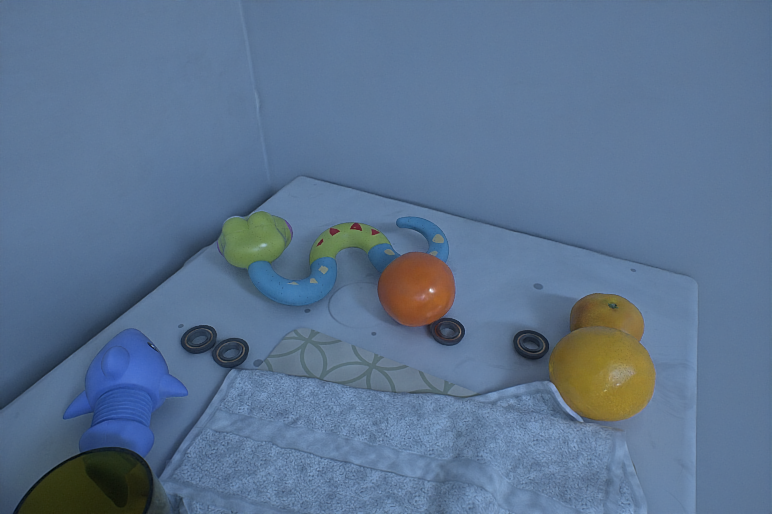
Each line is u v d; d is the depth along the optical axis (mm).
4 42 477
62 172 559
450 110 673
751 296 634
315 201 725
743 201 578
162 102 652
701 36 511
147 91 628
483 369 489
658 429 439
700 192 592
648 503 390
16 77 493
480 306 557
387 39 657
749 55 503
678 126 564
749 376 697
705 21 503
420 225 614
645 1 515
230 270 605
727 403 736
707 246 623
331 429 422
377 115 727
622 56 550
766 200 567
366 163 784
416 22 628
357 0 646
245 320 541
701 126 554
